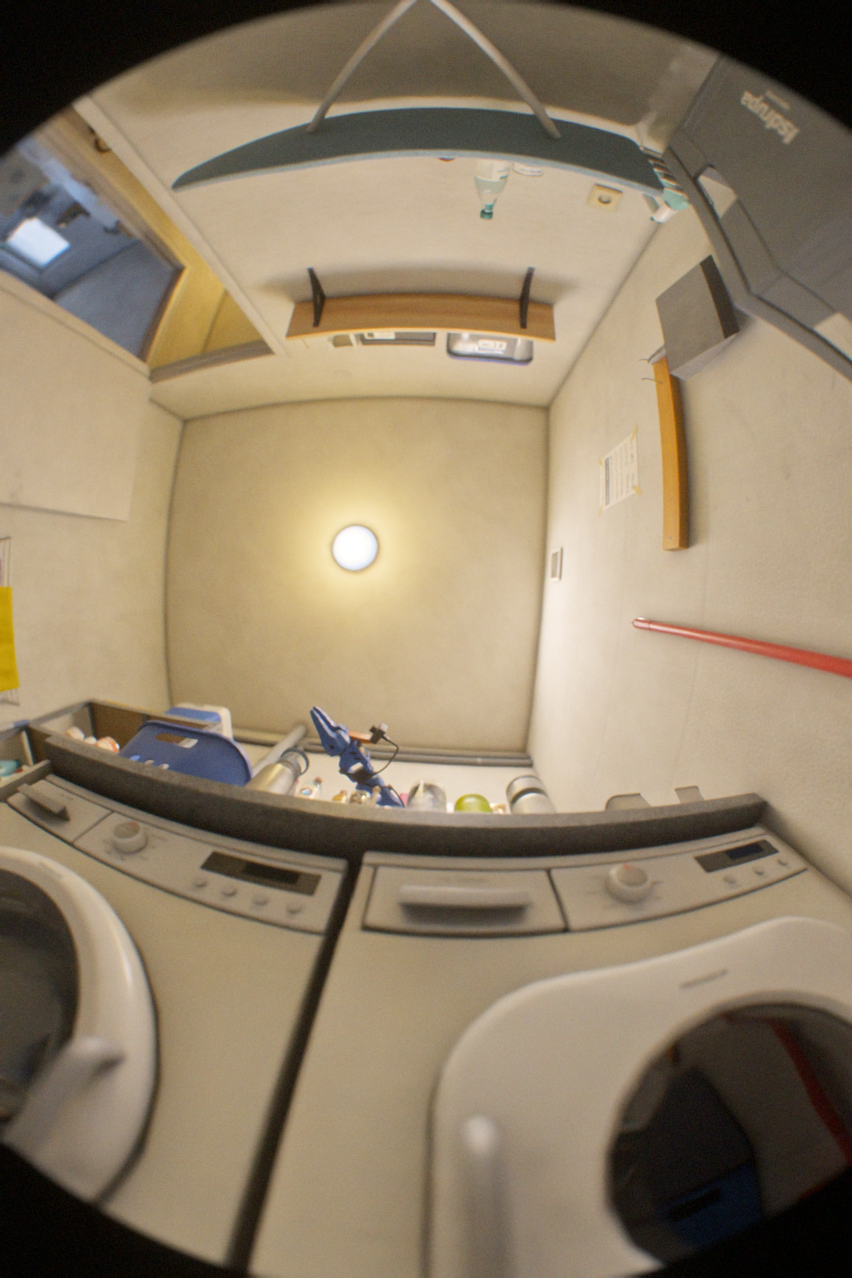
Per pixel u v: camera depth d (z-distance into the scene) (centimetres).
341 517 196.1
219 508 194.5
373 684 210.3
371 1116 10.1
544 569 199.0
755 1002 12.7
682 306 45.9
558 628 169.9
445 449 189.9
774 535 44.4
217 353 127.8
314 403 184.9
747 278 13.6
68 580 121.1
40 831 27.7
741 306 16.4
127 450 128.7
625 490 100.8
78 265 121.1
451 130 20.3
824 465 30.9
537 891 34.4
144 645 185.9
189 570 200.3
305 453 190.0
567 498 158.7
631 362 84.9
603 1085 10.1
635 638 96.3
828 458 29.8
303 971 23.7
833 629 33.1
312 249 68.9
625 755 95.7
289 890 33.6
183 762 56.8
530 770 191.6
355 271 82.9
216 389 154.3
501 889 34.9
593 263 70.2
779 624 44.4
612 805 54.0
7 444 59.2
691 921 26.8
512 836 41.8
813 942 15.1
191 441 186.9
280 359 135.3
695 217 31.8
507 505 194.7
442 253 75.2
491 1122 8.6
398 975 23.4
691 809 43.1
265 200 43.0
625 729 97.8
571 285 83.7
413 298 97.0
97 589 142.4
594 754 117.4
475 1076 12.0
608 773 104.8
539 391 167.0
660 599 83.5
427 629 205.4
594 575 128.0
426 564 200.0
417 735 214.8
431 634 205.8
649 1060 11.3
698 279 38.5
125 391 113.1
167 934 23.0
